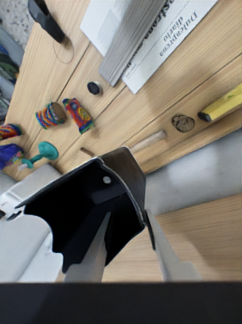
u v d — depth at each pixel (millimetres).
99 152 468
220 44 242
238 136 268
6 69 925
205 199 217
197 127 343
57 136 461
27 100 397
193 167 295
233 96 255
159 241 64
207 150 304
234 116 286
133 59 277
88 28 261
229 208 171
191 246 169
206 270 142
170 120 346
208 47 247
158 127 365
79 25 265
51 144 487
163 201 282
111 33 258
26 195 413
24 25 934
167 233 206
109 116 375
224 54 249
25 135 490
